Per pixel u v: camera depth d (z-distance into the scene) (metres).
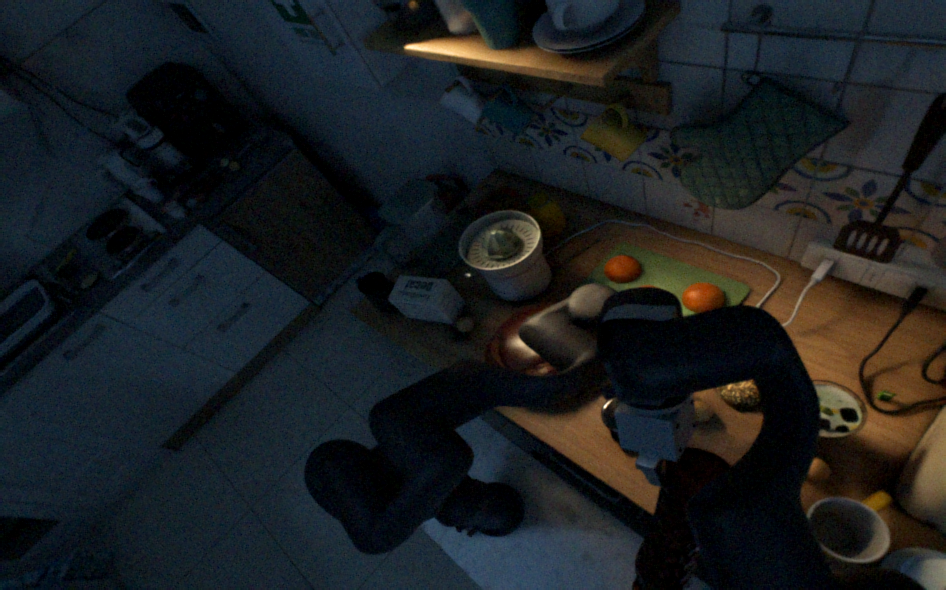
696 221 1.069
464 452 0.573
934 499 0.636
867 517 0.683
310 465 0.654
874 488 0.757
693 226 1.091
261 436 2.249
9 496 1.951
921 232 0.752
